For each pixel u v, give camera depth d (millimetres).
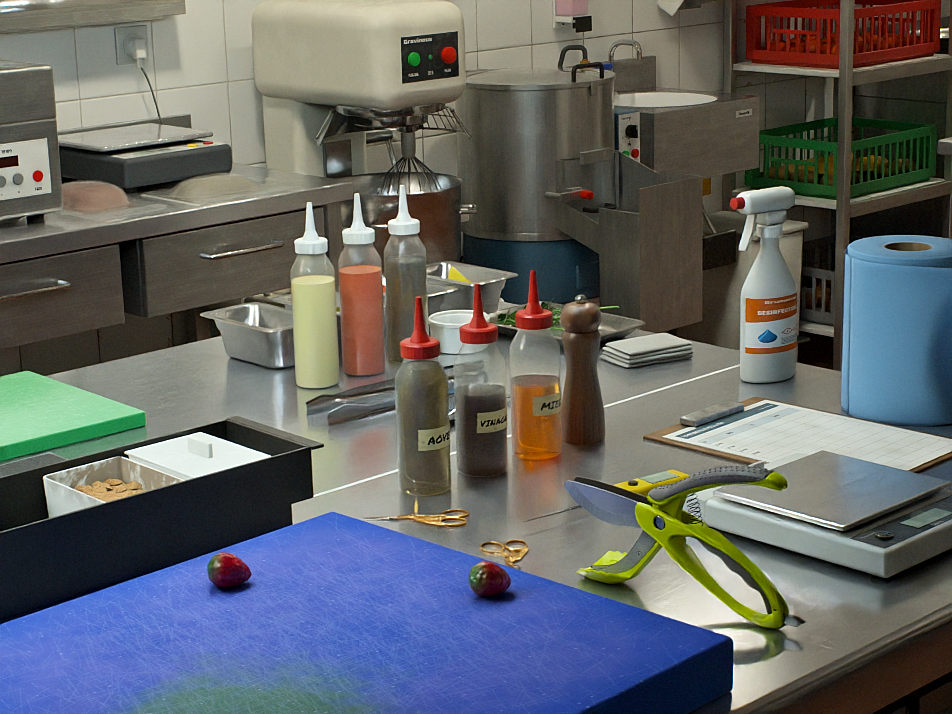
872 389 2388
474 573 1725
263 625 1685
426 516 2094
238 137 4620
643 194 4521
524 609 1705
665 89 5524
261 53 4482
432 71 4275
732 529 1999
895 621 1784
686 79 5711
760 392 2544
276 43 4434
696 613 1815
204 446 2057
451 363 2732
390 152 4766
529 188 4720
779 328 2568
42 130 3688
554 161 4706
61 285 3623
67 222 3726
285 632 1669
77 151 4130
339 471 2265
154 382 2676
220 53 4544
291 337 2711
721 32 5785
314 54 4341
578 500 1897
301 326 2599
